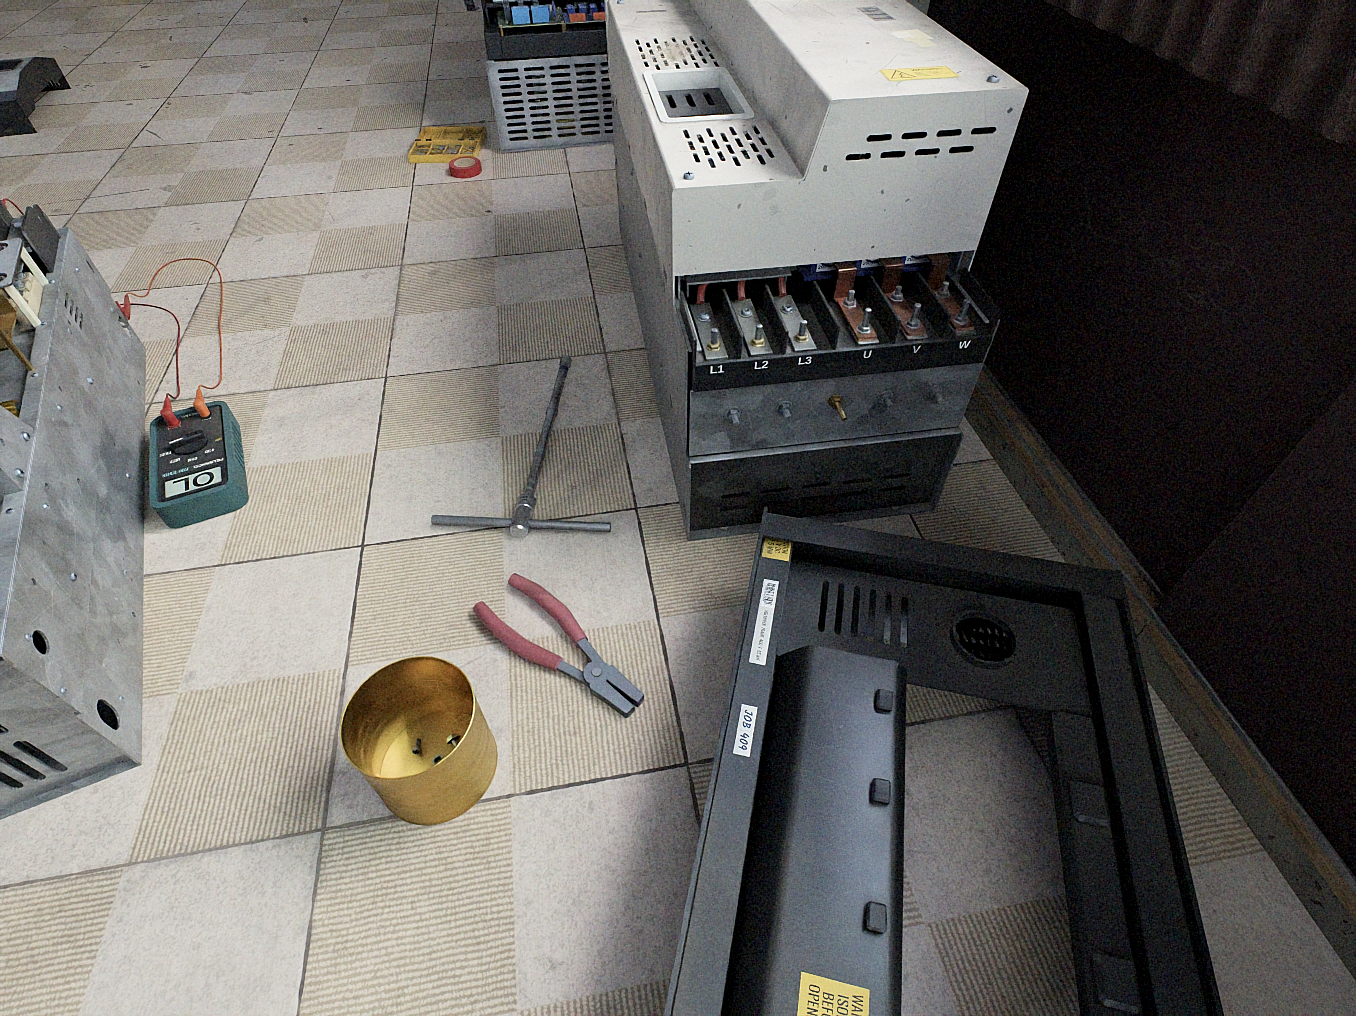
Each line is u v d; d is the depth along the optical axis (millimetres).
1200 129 570
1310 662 519
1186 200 591
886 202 629
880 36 667
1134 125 632
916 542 650
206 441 854
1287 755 547
